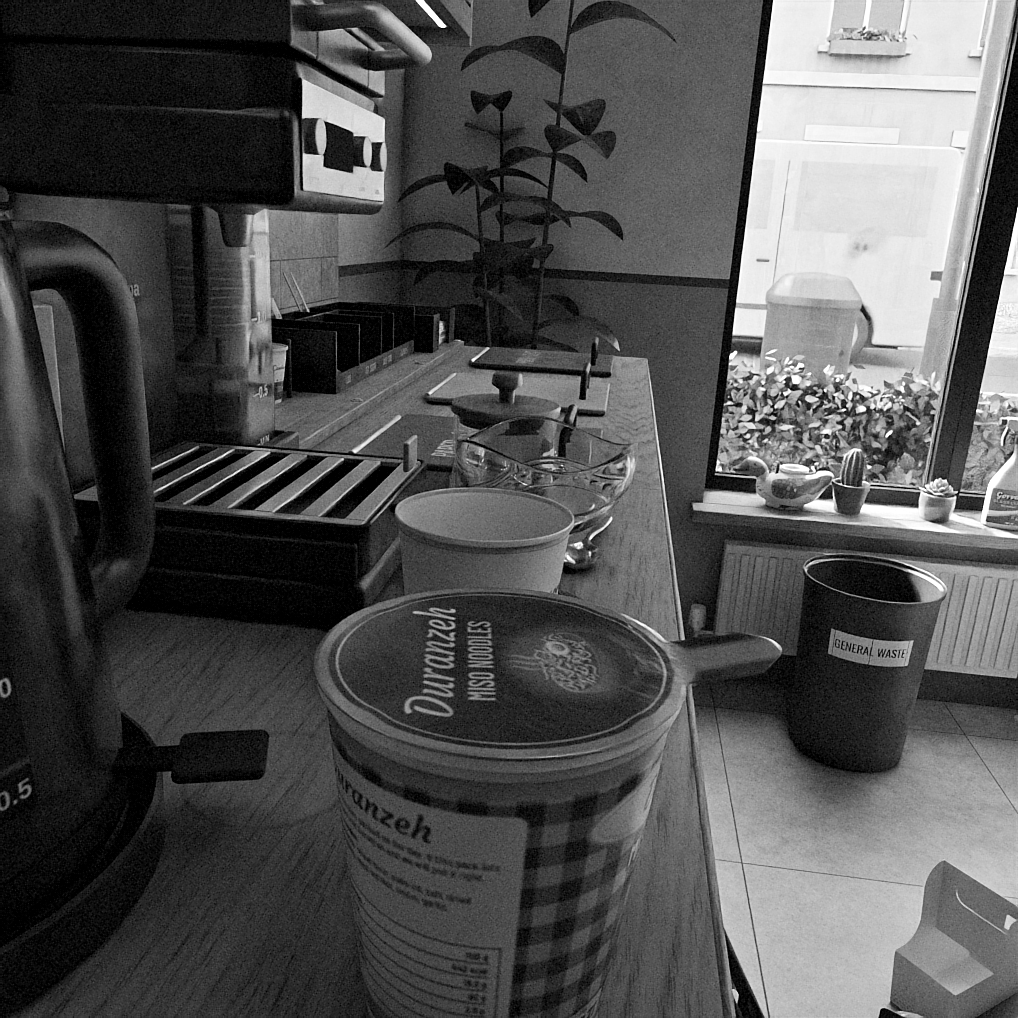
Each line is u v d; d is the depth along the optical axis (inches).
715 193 83.25
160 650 18.28
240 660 18.04
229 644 18.69
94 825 11.19
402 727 8.00
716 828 71.50
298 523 19.11
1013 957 54.35
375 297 80.80
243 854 12.56
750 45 79.55
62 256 12.66
